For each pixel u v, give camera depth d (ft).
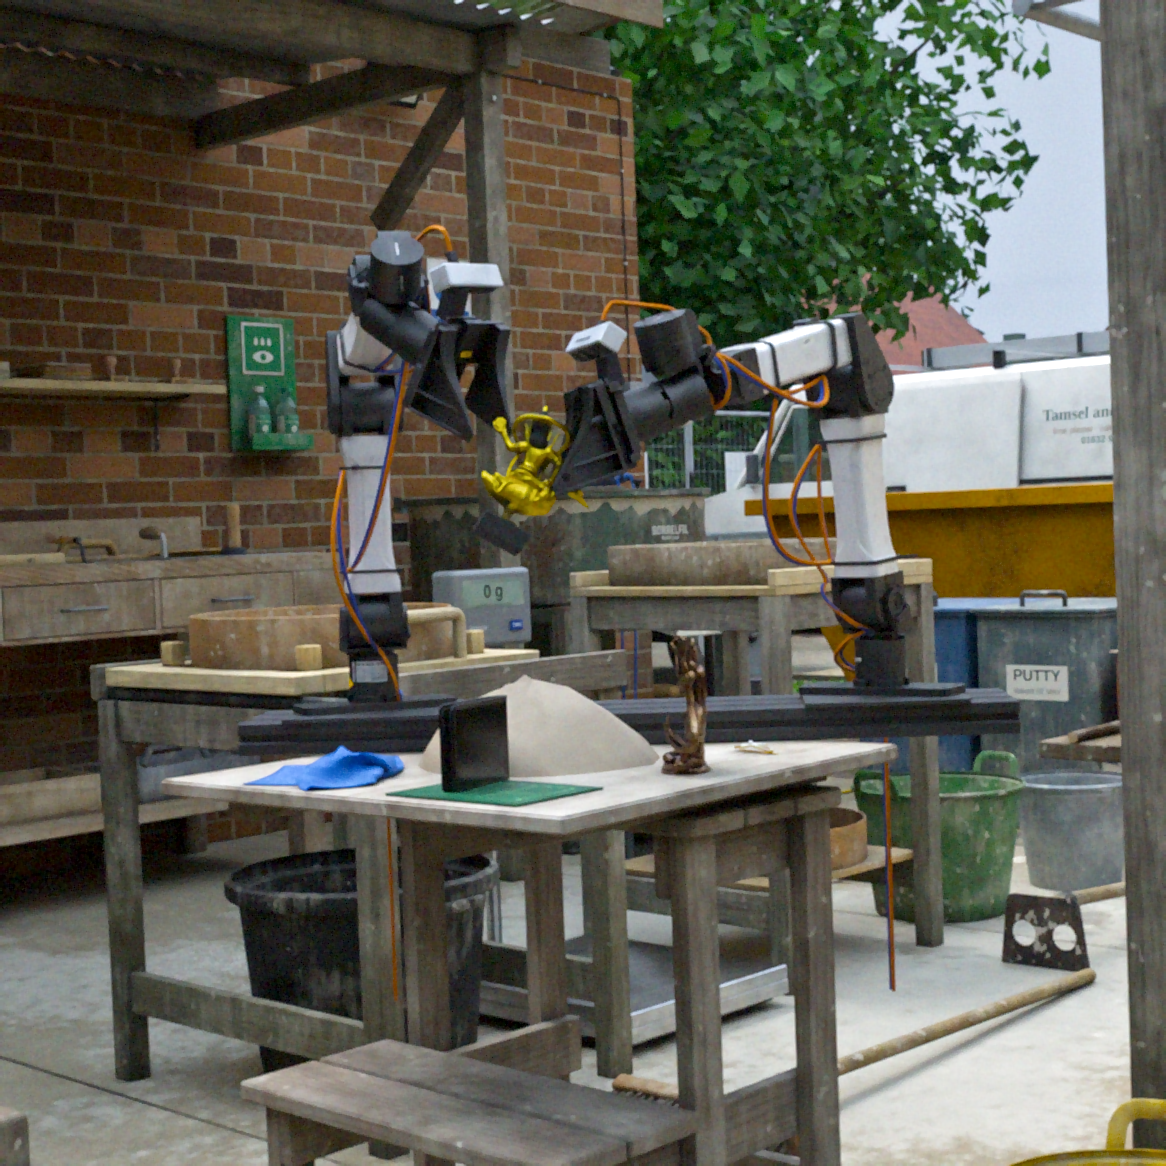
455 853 7.734
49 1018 12.406
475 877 10.417
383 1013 9.332
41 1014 12.519
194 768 17.280
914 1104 9.923
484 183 16.375
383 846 9.339
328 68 20.482
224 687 10.091
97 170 18.400
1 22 15.869
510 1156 6.238
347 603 7.675
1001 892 14.377
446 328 6.612
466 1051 7.778
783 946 12.266
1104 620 17.989
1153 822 6.862
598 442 6.694
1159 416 6.772
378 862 9.315
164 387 18.163
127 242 18.640
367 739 7.714
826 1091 7.278
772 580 12.185
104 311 18.447
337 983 10.137
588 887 13.417
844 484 7.640
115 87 18.362
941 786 15.301
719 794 6.447
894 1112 9.803
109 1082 10.884
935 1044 11.025
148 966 13.816
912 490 46.181
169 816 16.342
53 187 18.050
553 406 22.969
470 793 6.357
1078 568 21.543
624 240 23.887
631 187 24.019
